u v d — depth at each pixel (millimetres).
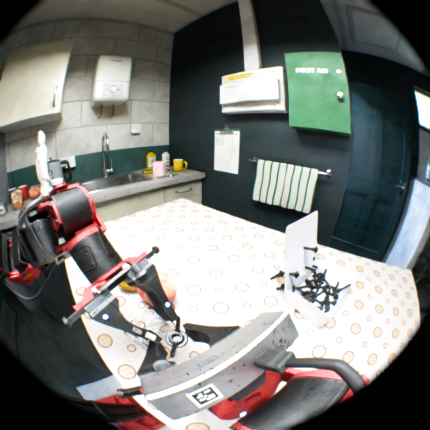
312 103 559
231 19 738
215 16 804
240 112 928
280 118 810
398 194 763
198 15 856
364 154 1047
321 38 430
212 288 374
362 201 1141
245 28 671
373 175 996
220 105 1073
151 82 1267
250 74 763
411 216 578
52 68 451
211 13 811
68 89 767
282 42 608
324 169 703
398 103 527
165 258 485
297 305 264
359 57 703
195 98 1220
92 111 989
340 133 536
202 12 811
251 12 576
